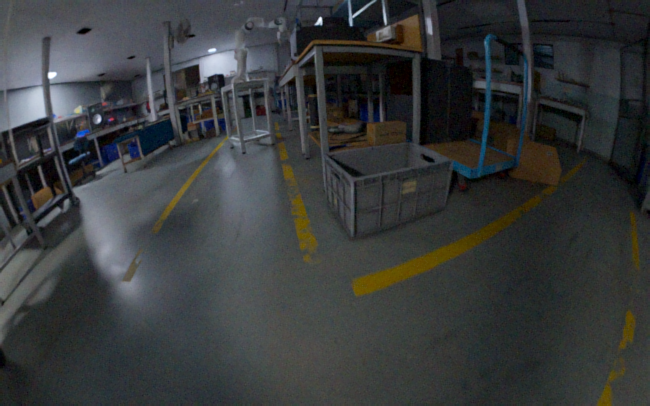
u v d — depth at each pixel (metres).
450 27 3.609
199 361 0.333
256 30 4.039
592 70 1.160
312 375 0.339
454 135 1.399
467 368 0.280
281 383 0.316
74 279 0.410
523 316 0.338
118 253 0.656
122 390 0.155
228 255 0.728
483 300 0.444
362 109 2.506
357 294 0.560
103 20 1.022
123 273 0.552
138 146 2.066
